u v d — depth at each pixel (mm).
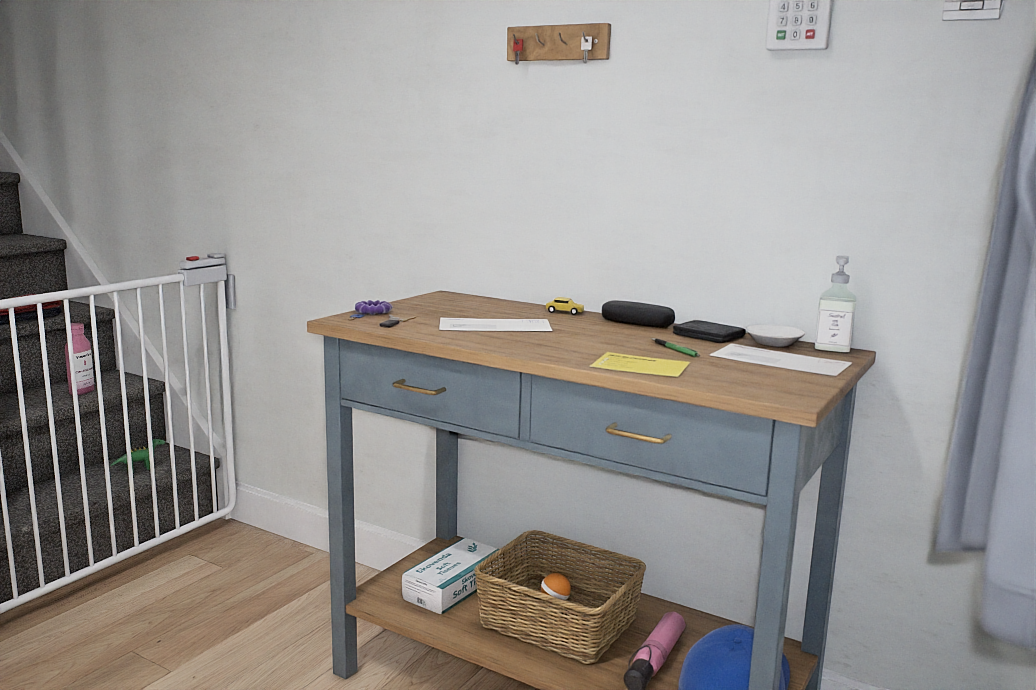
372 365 1735
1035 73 761
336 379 1791
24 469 2414
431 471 2289
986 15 1455
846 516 1747
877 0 1545
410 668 1999
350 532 1890
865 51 1570
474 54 1987
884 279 1626
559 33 1814
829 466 1685
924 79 1531
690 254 1812
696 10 1711
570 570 2120
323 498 2521
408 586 1922
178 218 2617
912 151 1562
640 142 1822
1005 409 820
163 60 2521
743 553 1877
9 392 2577
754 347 1651
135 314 2812
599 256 1920
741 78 1692
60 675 1942
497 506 2198
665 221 1826
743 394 1352
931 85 1527
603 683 1664
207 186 2525
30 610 2194
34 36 2811
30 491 2123
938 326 1594
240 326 2565
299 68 2262
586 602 1935
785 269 1717
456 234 2106
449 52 2020
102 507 2355
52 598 2251
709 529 1908
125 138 2673
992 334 828
